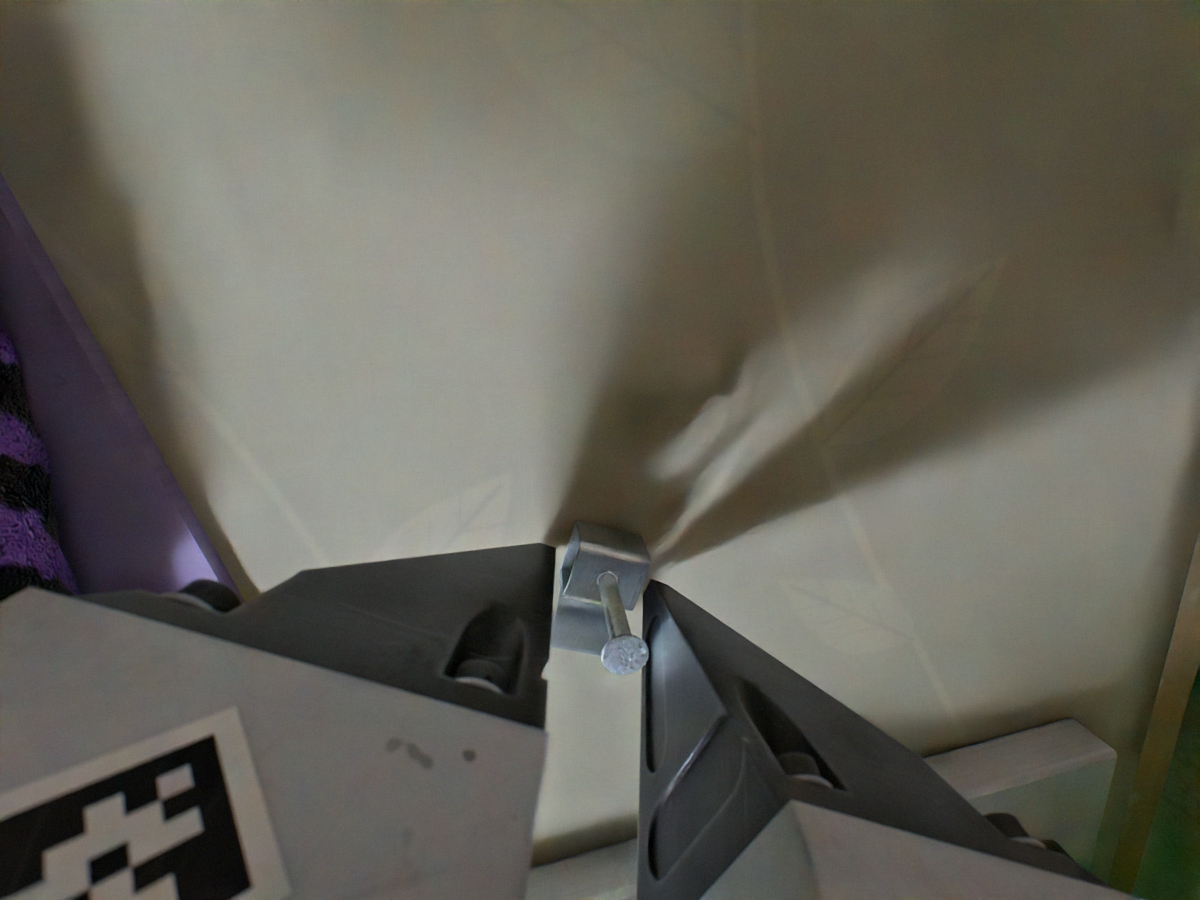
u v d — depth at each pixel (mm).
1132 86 93
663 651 85
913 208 95
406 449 97
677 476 107
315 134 79
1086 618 139
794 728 60
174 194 79
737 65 83
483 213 85
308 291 86
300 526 100
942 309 102
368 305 88
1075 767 137
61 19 70
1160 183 99
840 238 95
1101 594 136
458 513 103
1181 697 156
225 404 90
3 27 70
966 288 102
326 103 78
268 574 102
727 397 103
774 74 84
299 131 78
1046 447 117
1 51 71
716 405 103
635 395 100
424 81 78
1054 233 100
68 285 81
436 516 103
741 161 88
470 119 81
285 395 91
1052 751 141
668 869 60
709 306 96
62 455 86
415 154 81
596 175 86
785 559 118
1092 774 138
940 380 108
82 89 73
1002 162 94
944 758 145
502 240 87
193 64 74
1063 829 146
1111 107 93
